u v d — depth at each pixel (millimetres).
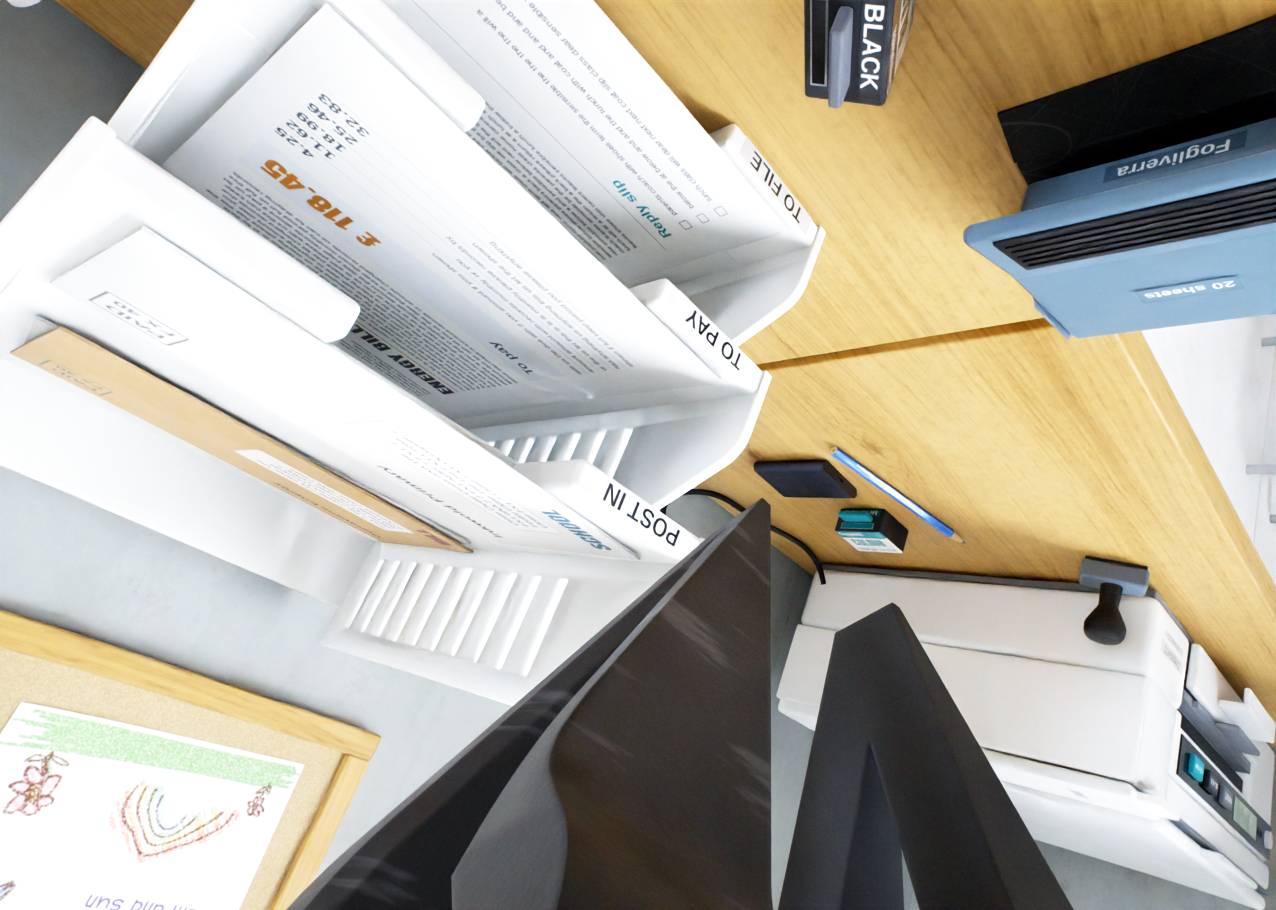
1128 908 993
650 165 411
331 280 441
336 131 317
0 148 491
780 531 868
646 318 360
